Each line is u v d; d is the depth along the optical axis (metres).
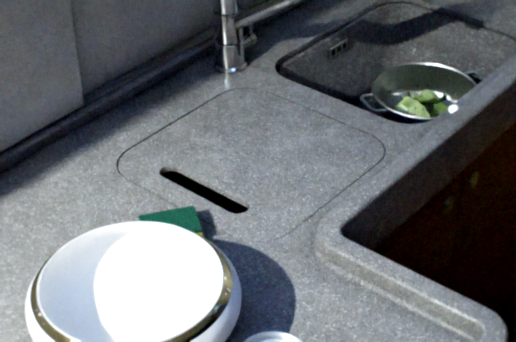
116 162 1.458
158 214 1.308
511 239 1.895
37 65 1.447
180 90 1.631
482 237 1.752
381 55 1.965
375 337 1.129
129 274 1.207
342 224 1.267
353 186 1.384
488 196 1.699
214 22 1.635
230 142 1.492
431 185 1.444
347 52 1.863
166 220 1.296
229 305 1.071
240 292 1.106
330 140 1.486
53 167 1.454
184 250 1.208
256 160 1.449
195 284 1.183
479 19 1.822
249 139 1.497
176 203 1.367
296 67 1.748
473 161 1.582
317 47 1.778
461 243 1.676
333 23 1.821
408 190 1.386
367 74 1.948
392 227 1.389
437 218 1.548
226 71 1.670
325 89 1.846
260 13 1.585
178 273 1.200
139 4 1.601
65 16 1.454
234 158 1.456
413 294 1.156
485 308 1.117
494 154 1.648
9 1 1.358
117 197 1.383
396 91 1.909
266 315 1.169
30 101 1.462
